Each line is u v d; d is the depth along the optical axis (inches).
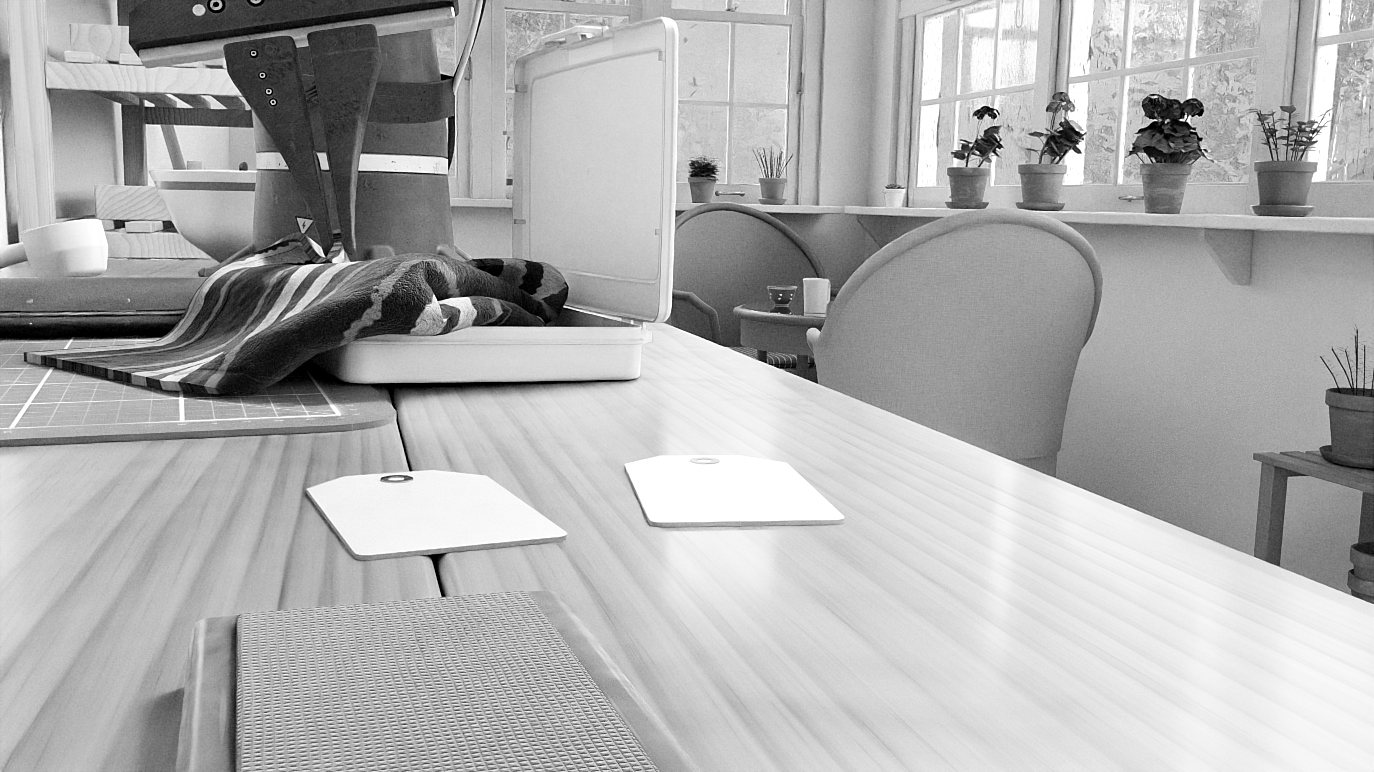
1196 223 114.08
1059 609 9.82
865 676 8.34
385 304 18.61
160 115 85.94
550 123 27.06
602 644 8.84
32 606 9.40
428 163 35.94
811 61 197.11
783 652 8.76
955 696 8.03
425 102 35.50
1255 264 116.25
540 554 11.04
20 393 18.54
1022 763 7.08
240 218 46.10
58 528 11.57
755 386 21.39
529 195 28.40
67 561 10.55
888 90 192.91
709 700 7.89
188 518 12.01
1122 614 9.73
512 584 10.17
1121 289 136.24
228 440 15.82
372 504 12.50
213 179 45.47
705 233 185.19
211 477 13.75
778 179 191.65
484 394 19.92
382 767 5.73
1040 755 7.19
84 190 75.18
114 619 9.15
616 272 24.07
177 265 52.64
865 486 13.97
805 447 16.13
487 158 186.59
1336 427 95.10
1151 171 121.90
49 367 21.29
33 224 57.28
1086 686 8.24
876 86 197.17
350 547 10.98
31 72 56.41
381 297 18.62
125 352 22.13
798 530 12.03
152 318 25.77
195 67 58.27
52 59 59.33
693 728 7.46
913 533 12.01
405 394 19.76
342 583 10.10
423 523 11.82
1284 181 106.15
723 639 8.99
